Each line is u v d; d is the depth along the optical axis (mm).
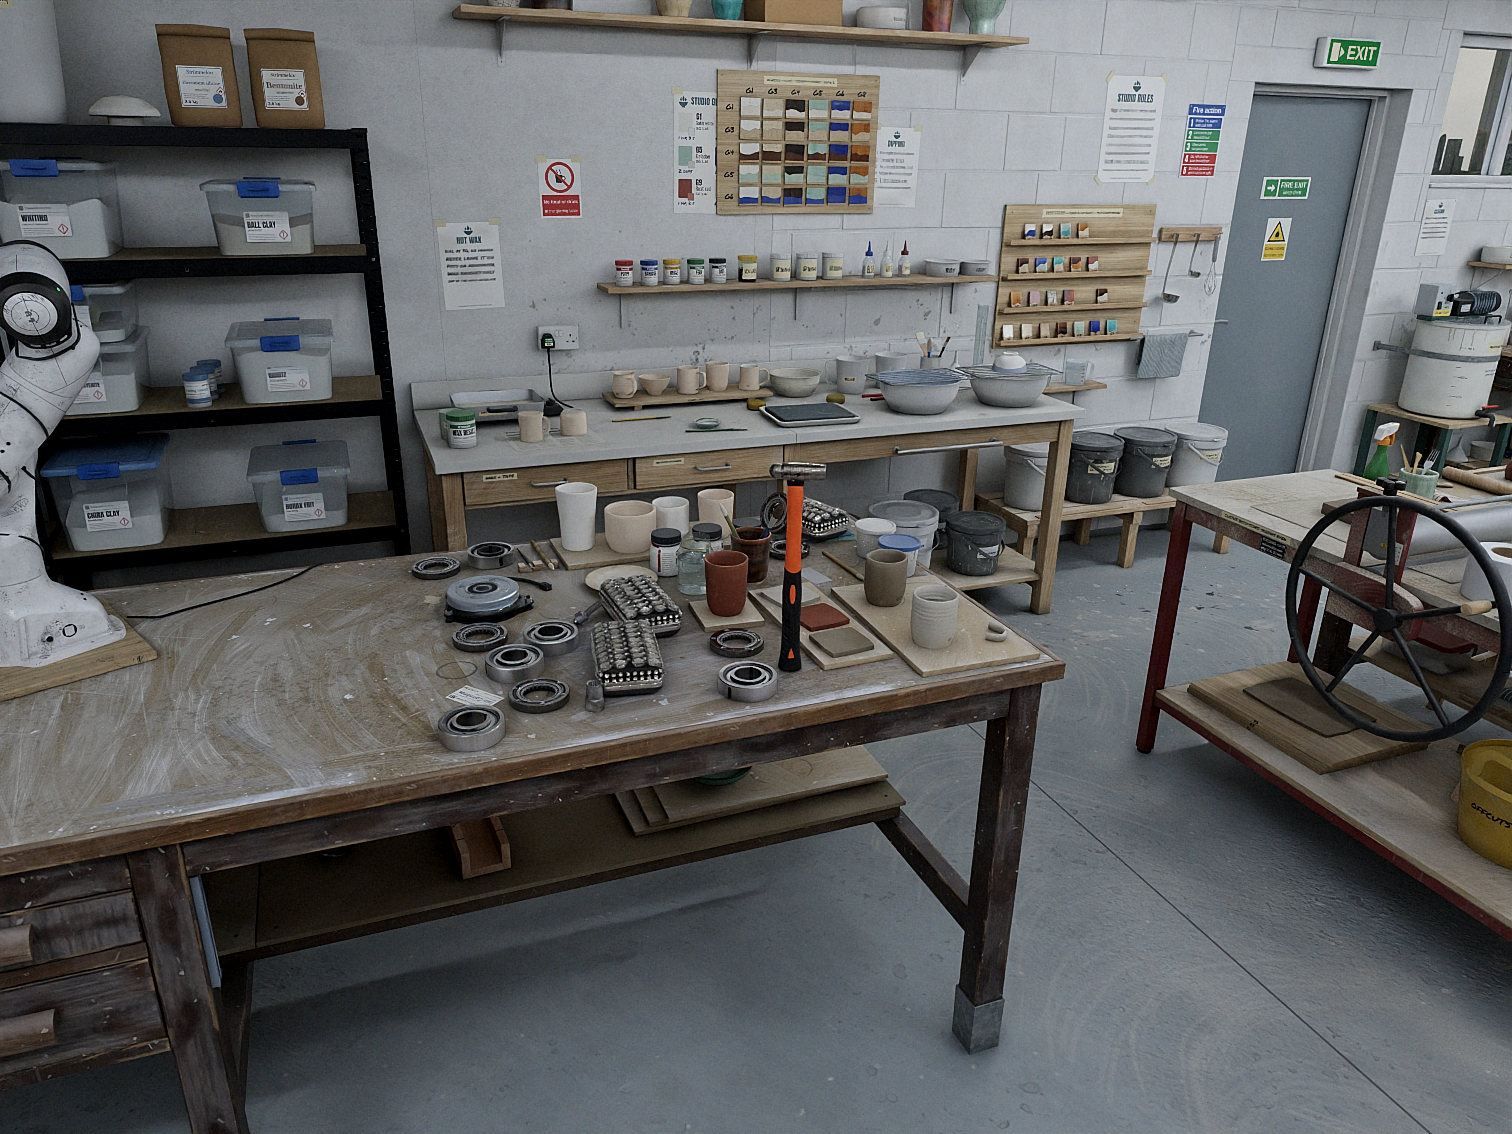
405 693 1795
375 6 3435
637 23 3587
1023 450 4600
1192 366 5147
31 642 1839
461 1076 2180
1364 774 2871
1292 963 2520
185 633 1999
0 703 1743
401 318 3785
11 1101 2108
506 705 1762
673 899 2701
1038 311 4658
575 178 3833
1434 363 5285
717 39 3846
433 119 3606
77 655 1877
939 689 1854
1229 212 4914
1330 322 5575
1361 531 2535
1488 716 3124
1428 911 2701
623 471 3515
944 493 4673
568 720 1719
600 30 3697
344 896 2150
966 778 3240
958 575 4324
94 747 1622
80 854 1416
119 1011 1534
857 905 2690
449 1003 2364
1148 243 4792
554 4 3463
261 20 3338
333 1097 2128
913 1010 2365
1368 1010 2385
